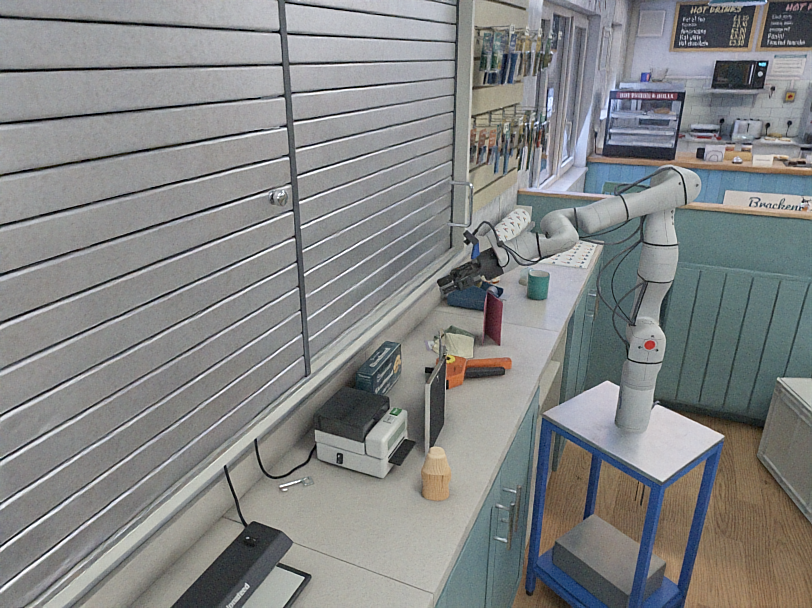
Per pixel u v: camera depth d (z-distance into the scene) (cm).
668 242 153.4
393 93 116.9
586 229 147.5
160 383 68.4
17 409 53.2
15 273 51.1
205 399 76.0
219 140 71.2
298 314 93.0
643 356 162.6
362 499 123.4
